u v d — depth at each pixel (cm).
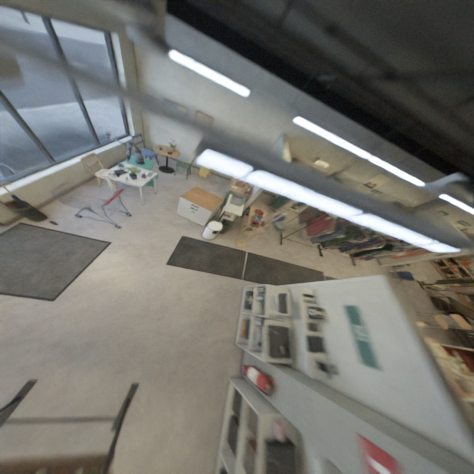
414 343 108.7
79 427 150.5
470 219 542.5
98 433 152.2
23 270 205.3
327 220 328.5
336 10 96.5
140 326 213.1
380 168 420.2
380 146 370.4
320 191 60.5
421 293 527.8
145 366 191.4
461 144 246.5
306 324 170.3
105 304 214.2
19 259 210.7
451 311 497.4
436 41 76.3
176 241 314.5
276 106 328.4
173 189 406.4
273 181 57.1
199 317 245.3
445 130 220.2
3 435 135.4
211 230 302.2
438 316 409.8
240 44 258.7
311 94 303.1
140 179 292.9
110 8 77.3
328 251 466.1
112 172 266.0
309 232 361.8
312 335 164.9
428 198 487.1
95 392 166.4
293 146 399.7
